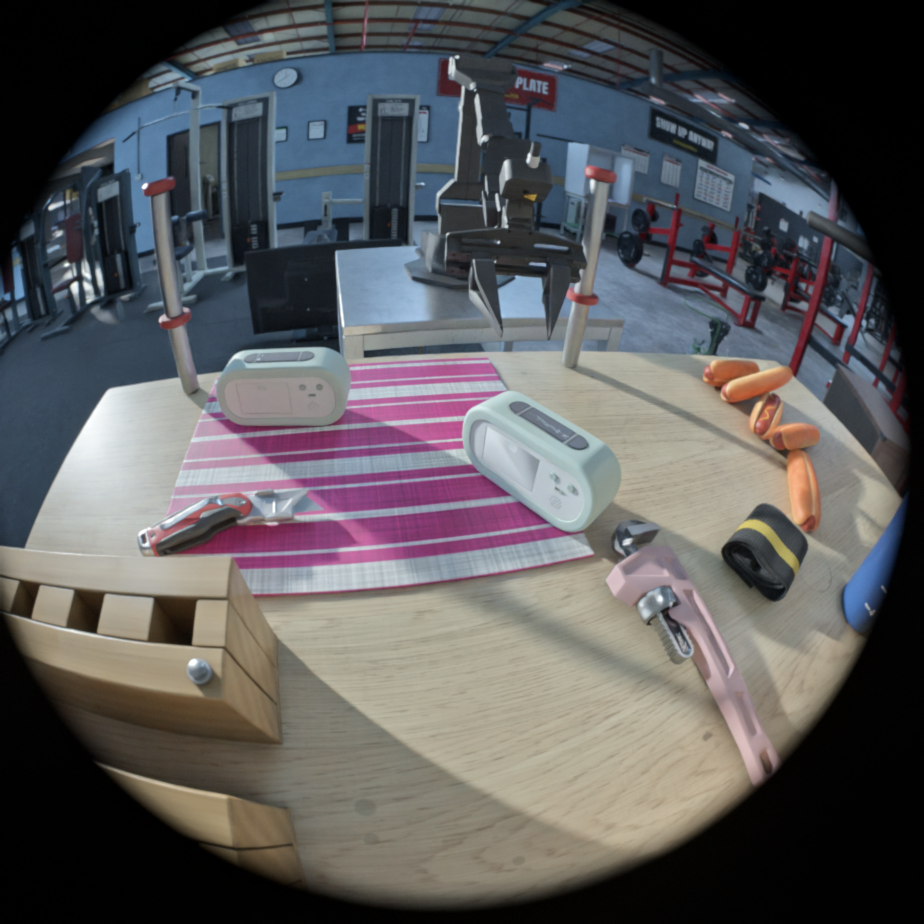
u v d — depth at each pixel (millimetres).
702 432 470
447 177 5685
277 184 5213
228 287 3502
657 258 5787
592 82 4719
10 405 1947
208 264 4277
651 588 270
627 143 5521
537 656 257
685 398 531
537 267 441
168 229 350
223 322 2843
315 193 5457
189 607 176
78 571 165
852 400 1109
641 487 389
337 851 140
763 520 304
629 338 2935
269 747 191
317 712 216
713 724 197
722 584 295
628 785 174
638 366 592
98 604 167
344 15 7324
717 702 205
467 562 315
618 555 308
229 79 3813
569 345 547
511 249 416
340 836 149
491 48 10720
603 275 4304
